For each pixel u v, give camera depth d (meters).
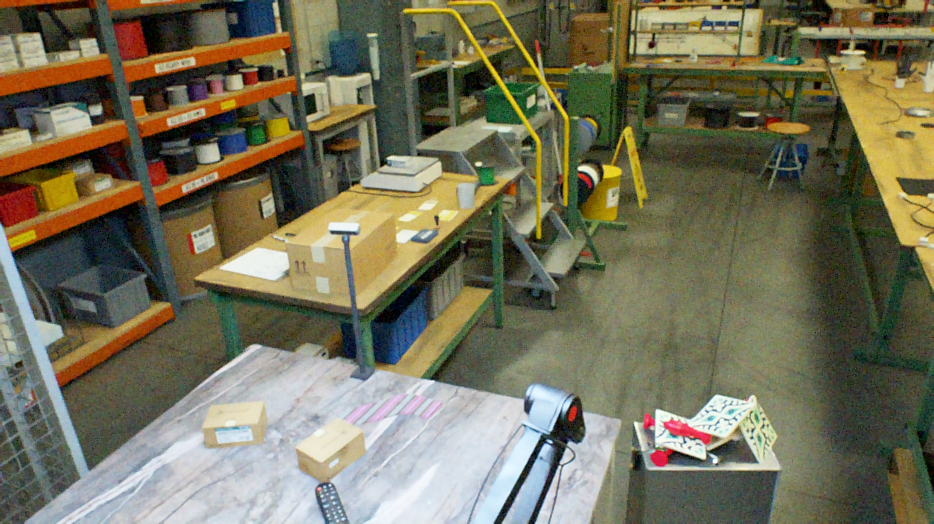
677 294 4.085
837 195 5.353
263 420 1.925
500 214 3.538
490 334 3.754
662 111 6.819
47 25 3.768
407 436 1.891
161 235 3.895
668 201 5.582
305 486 1.727
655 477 1.963
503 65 8.874
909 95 4.891
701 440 1.985
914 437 2.568
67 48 3.896
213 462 1.827
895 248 4.545
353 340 3.094
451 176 3.588
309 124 5.372
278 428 1.949
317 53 6.091
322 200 5.489
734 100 8.224
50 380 1.784
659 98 8.565
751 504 1.985
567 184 4.341
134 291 3.844
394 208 3.167
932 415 2.580
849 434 2.859
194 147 4.260
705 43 8.107
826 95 7.974
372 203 3.247
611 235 4.973
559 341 3.654
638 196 5.418
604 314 3.902
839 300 3.925
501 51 8.141
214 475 1.779
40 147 3.161
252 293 2.452
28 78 3.064
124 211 4.128
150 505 1.688
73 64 3.259
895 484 2.566
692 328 3.714
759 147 6.936
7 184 3.252
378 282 2.448
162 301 4.042
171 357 3.681
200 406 2.064
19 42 3.039
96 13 3.346
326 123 5.377
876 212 5.156
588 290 4.186
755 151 6.809
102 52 3.435
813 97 8.179
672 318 3.824
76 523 1.642
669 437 1.989
